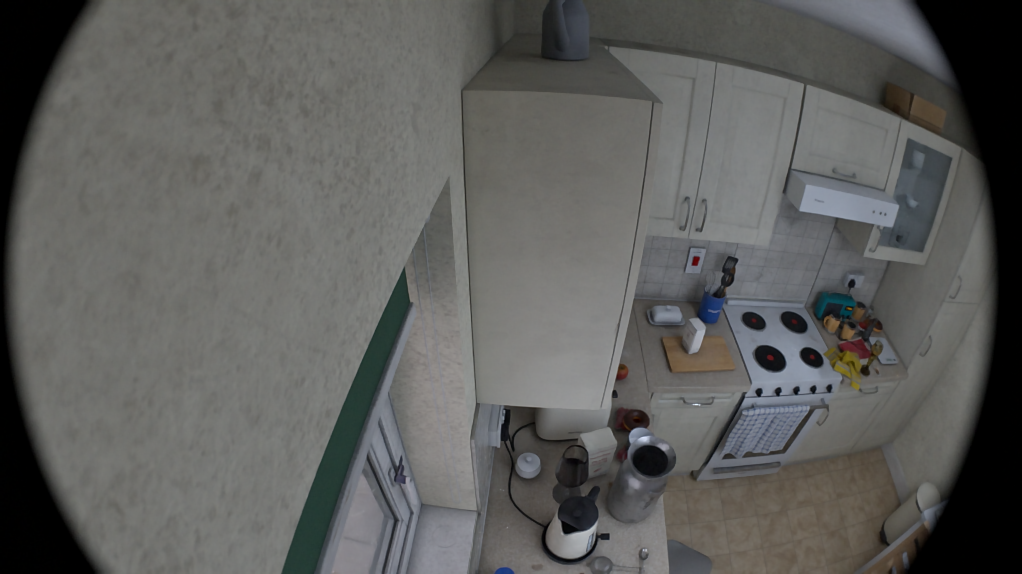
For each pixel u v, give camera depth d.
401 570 0.989
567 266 0.838
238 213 0.177
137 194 0.112
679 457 2.168
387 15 0.325
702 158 1.531
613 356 0.958
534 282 0.865
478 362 1.003
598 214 0.771
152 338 0.123
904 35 0.612
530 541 1.275
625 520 1.298
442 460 1.063
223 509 0.156
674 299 2.282
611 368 0.979
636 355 1.963
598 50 1.201
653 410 1.951
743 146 1.477
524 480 1.470
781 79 1.297
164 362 0.130
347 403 0.484
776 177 1.521
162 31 0.104
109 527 0.084
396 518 1.052
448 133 0.609
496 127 0.701
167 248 0.131
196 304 0.150
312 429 0.255
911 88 1.370
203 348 0.155
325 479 0.416
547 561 1.213
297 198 0.231
